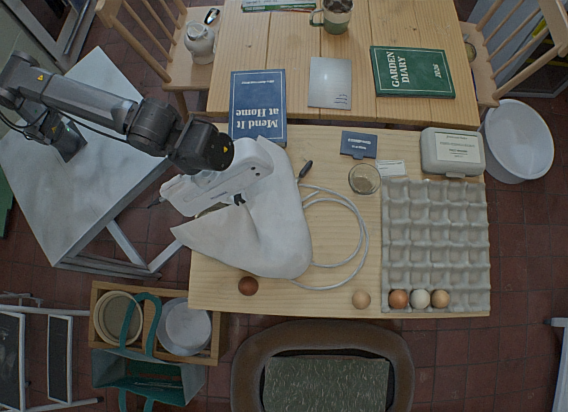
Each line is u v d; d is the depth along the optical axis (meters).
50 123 0.735
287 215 0.788
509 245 1.507
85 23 1.776
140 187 0.864
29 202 0.836
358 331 1.316
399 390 1.304
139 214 1.599
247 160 0.607
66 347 1.241
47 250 0.804
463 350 1.410
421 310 0.754
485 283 0.758
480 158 0.784
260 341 1.321
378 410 1.279
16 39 1.257
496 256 1.500
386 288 0.754
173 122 0.537
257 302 0.795
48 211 0.828
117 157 0.853
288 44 0.928
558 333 1.392
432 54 0.893
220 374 1.427
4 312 1.053
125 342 1.236
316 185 0.853
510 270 1.480
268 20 0.951
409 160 0.861
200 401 1.400
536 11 0.898
